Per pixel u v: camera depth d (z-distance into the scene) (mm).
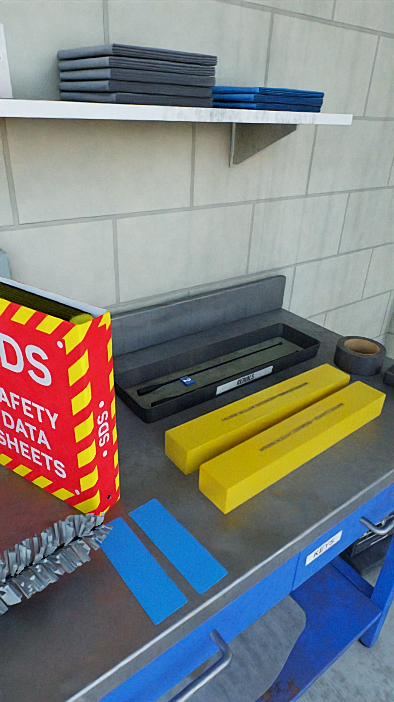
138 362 1050
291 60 1069
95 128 860
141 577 572
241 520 659
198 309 1170
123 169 926
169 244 1070
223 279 1223
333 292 1566
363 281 1655
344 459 784
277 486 721
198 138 1003
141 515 658
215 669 574
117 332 1045
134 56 646
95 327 525
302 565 722
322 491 716
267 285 1296
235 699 1060
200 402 910
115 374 1000
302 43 1069
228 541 626
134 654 494
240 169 1108
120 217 966
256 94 798
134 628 517
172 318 1129
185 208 1056
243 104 821
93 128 858
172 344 1136
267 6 975
